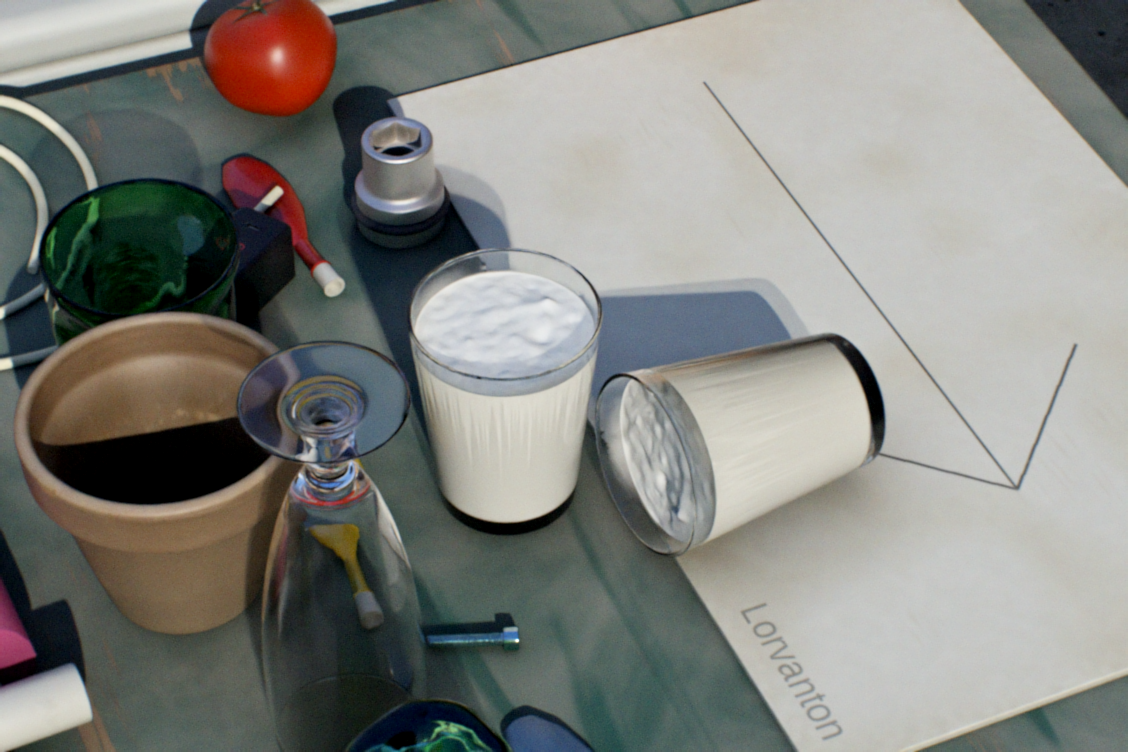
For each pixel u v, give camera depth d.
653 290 1.279
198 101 1.384
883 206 1.322
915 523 1.175
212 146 1.359
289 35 1.333
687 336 1.257
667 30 1.420
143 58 1.441
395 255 1.302
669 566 1.162
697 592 1.147
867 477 1.194
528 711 1.106
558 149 1.352
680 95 1.382
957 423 1.217
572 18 1.434
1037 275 1.287
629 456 1.180
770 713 1.106
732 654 1.128
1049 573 1.154
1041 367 1.243
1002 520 1.176
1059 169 1.342
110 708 1.107
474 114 1.371
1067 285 1.282
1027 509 1.181
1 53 1.405
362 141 1.284
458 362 1.118
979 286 1.281
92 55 1.432
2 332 1.264
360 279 1.290
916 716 1.100
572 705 1.109
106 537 1.059
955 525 1.174
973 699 1.106
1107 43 2.603
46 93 1.389
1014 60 1.410
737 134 1.360
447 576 1.158
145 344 1.130
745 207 1.321
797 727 1.096
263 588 1.153
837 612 1.139
